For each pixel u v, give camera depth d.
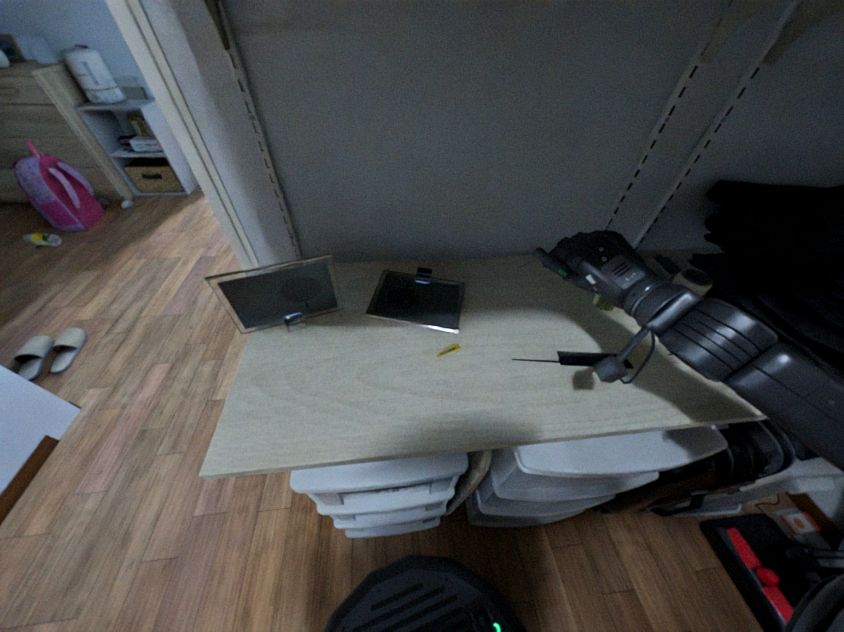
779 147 0.579
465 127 0.493
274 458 0.371
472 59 0.429
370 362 0.473
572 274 0.424
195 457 1.085
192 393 1.258
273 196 0.540
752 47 0.456
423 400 0.431
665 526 0.983
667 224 0.687
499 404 0.430
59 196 1.903
